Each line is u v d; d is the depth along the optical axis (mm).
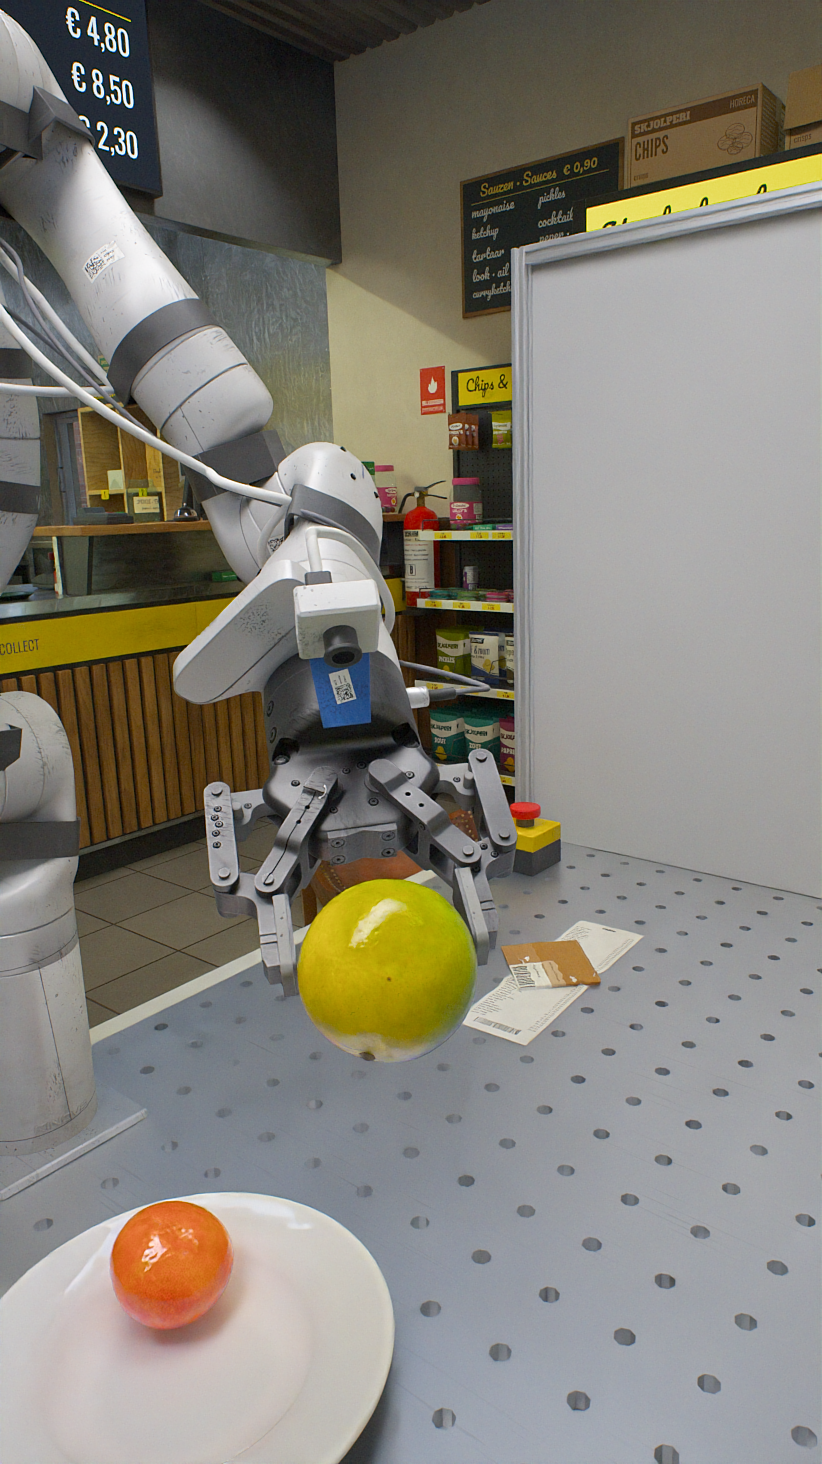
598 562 1240
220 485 557
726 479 1117
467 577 3907
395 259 4002
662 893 1172
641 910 1125
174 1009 932
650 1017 893
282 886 415
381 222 4009
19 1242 638
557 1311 572
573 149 3445
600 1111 758
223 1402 515
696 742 1203
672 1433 495
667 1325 560
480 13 3563
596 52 3329
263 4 3510
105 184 600
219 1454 483
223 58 3584
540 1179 684
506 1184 680
